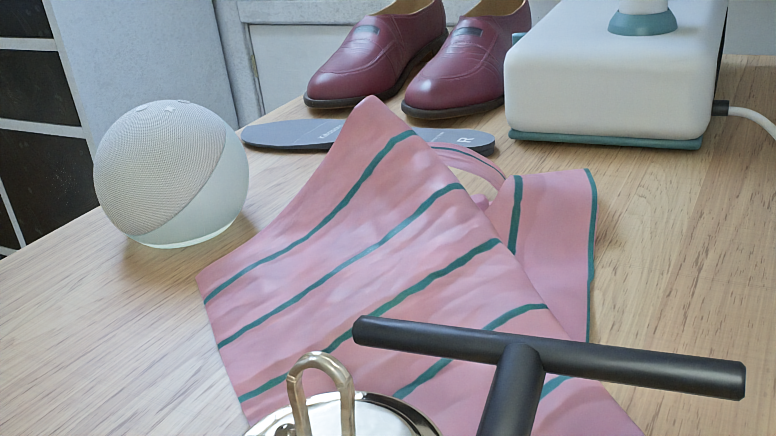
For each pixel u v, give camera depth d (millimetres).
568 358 156
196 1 1511
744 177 477
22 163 1484
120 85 1370
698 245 408
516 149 562
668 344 333
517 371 155
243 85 1622
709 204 449
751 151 513
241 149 478
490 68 653
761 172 481
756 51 1104
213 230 468
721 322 344
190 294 419
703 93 492
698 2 601
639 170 504
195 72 1536
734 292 364
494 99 649
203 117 460
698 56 484
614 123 524
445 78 625
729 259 392
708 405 296
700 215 438
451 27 1332
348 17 1410
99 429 323
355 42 731
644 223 437
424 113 617
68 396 346
